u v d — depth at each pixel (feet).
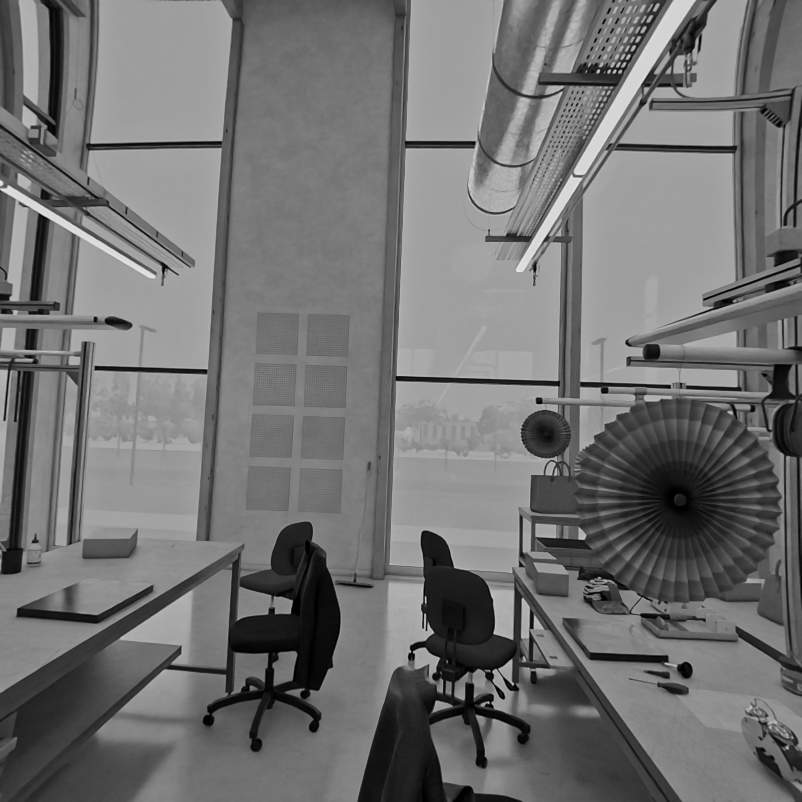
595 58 7.576
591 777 8.106
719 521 3.178
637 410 3.249
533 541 11.521
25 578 7.394
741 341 19.418
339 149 20.499
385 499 19.085
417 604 16.368
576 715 9.984
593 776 8.133
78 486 9.956
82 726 7.234
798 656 6.473
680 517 3.175
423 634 13.927
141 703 9.758
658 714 5.241
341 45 20.817
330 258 20.208
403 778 3.888
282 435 19.832
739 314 3.393
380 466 19.185
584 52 7.469
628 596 9.425
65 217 13.117
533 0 8.672
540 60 9.853
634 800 7.683
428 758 3.992
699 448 3.194
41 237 19.924
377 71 20.631
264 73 20.949
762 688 5.969
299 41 20.952
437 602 9.003
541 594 9.341
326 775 7.931
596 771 8.259
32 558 8.003
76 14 21.221
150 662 9.343
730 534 3.140
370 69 20.657
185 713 9.503
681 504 3.167
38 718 7.427
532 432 6.952
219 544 10.227
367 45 20.742
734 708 5.461
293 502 19.618
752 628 7.887
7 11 17.989
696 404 3.231
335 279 20.135
